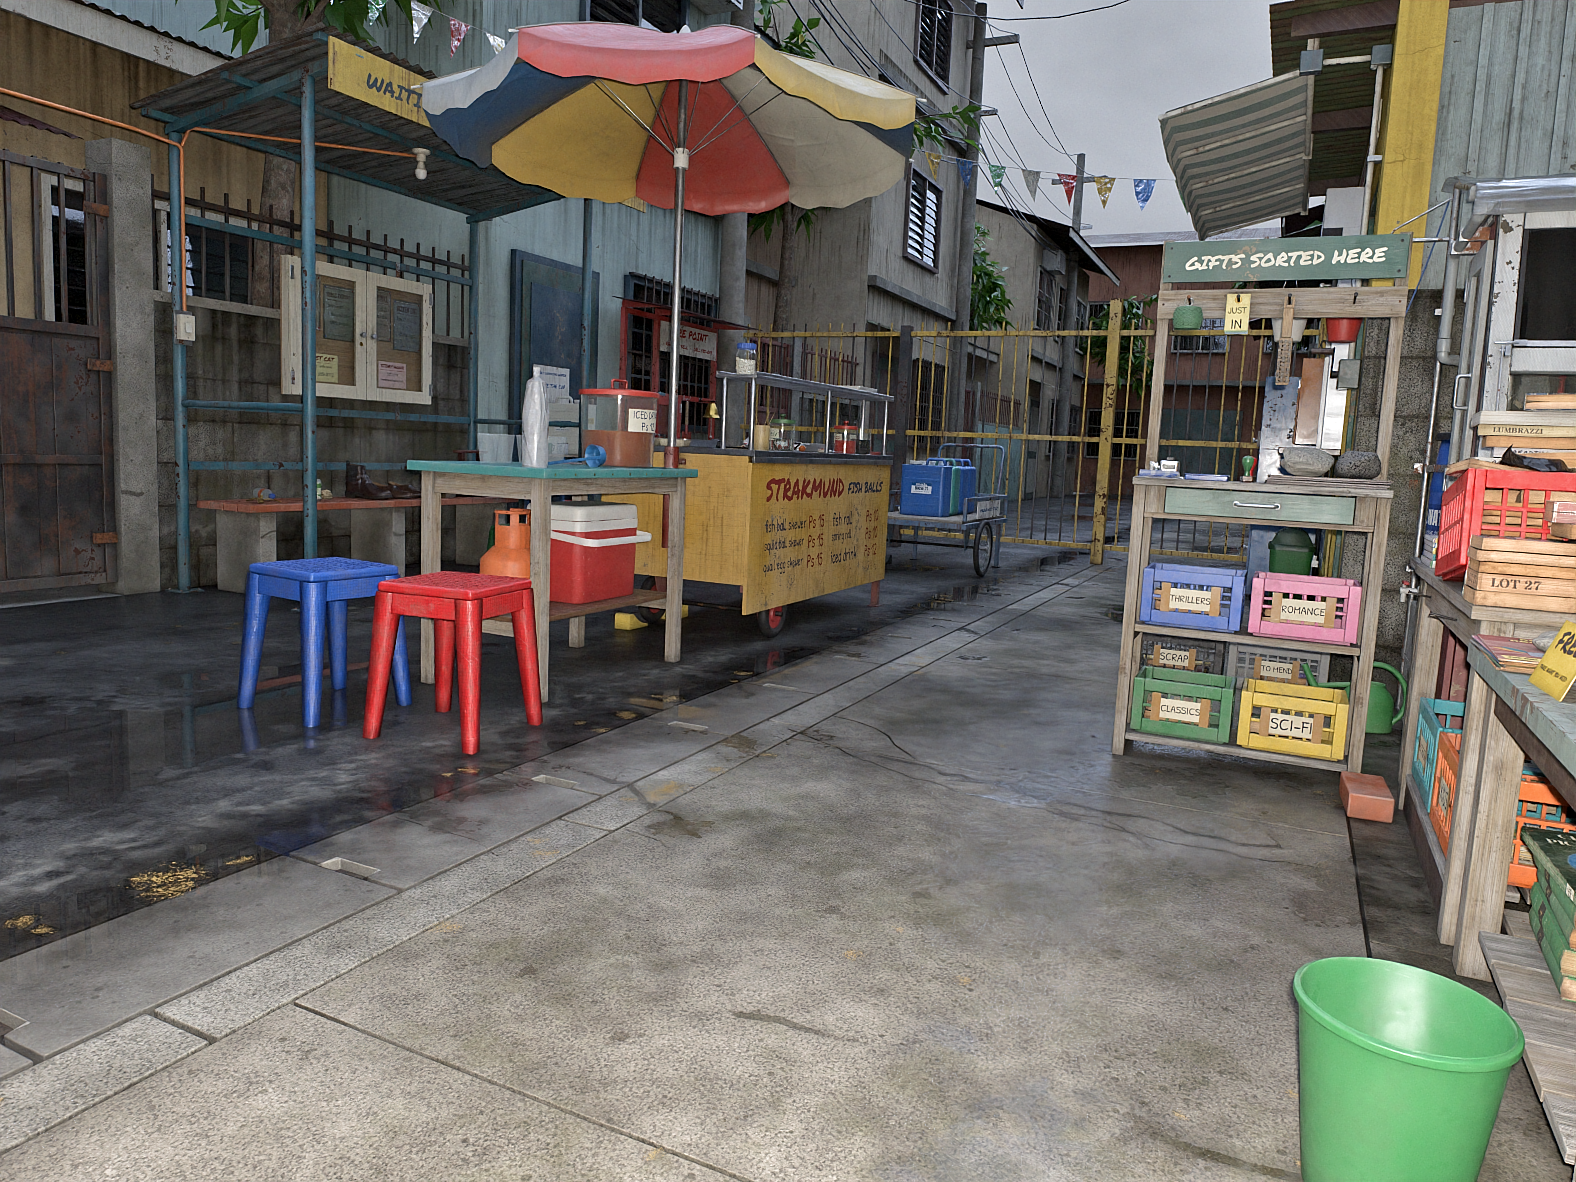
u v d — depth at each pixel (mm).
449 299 6693
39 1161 1155
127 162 4732
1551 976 1514
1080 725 3305
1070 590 6745
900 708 3421
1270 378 6484
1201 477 2812
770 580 4412
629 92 4384
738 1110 1309
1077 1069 1431
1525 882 1868
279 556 5662
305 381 4579
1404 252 2740
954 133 12052
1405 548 3745
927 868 2107
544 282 7326
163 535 5060
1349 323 3671
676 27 8597
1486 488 2075
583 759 2721
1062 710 3494
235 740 2741
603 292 8050
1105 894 2018
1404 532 3742
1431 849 2094
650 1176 1183
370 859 2023
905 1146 1255
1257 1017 1586
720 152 4777
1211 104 4189
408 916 1793
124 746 2645
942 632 4925
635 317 8457
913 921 1865
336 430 5924
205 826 2147
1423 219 3633
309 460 4622
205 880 1894
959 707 3471
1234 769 2896
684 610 5014
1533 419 2082
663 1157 1216
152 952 1627
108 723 2837
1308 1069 1184
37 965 1570
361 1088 1316
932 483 7310
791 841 2220
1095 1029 1534
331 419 5886
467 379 6822
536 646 3008
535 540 3208
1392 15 3749
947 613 5524
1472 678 1819
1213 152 4784
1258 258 2893
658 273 8703
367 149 5355
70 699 3059
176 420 4986
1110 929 1867
